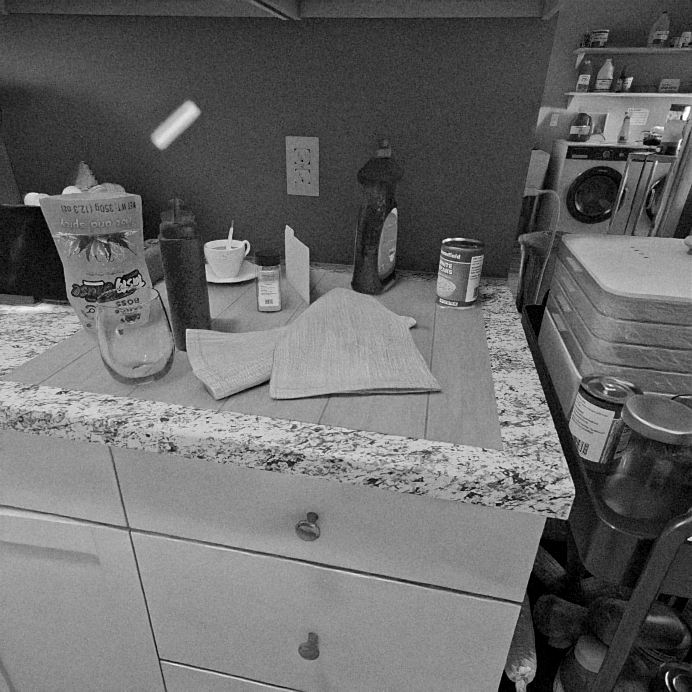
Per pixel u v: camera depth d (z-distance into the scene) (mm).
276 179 1026
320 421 544
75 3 946
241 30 917
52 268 814
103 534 681
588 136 4978
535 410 579
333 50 902
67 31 980
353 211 1024
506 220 973
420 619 632
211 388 562
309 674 736
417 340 741
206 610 716
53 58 1008
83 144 1077
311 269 1050
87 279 661
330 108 945
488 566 568
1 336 714
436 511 546
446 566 581
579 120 4633
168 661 802
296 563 632
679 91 4761
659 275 652
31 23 987
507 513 528
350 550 602
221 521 625
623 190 4480
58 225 626
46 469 646
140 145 1052
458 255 817
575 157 4452
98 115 1042
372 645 676
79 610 786
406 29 865
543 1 805
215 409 560
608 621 641
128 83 1000
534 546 541
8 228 815
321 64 915
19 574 766
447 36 858
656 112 4868
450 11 834
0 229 817
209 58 949
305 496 576
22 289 823
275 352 624
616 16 4606
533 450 511
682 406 565
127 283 686
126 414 548
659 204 3848
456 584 591
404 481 492
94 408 556
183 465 593
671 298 615
